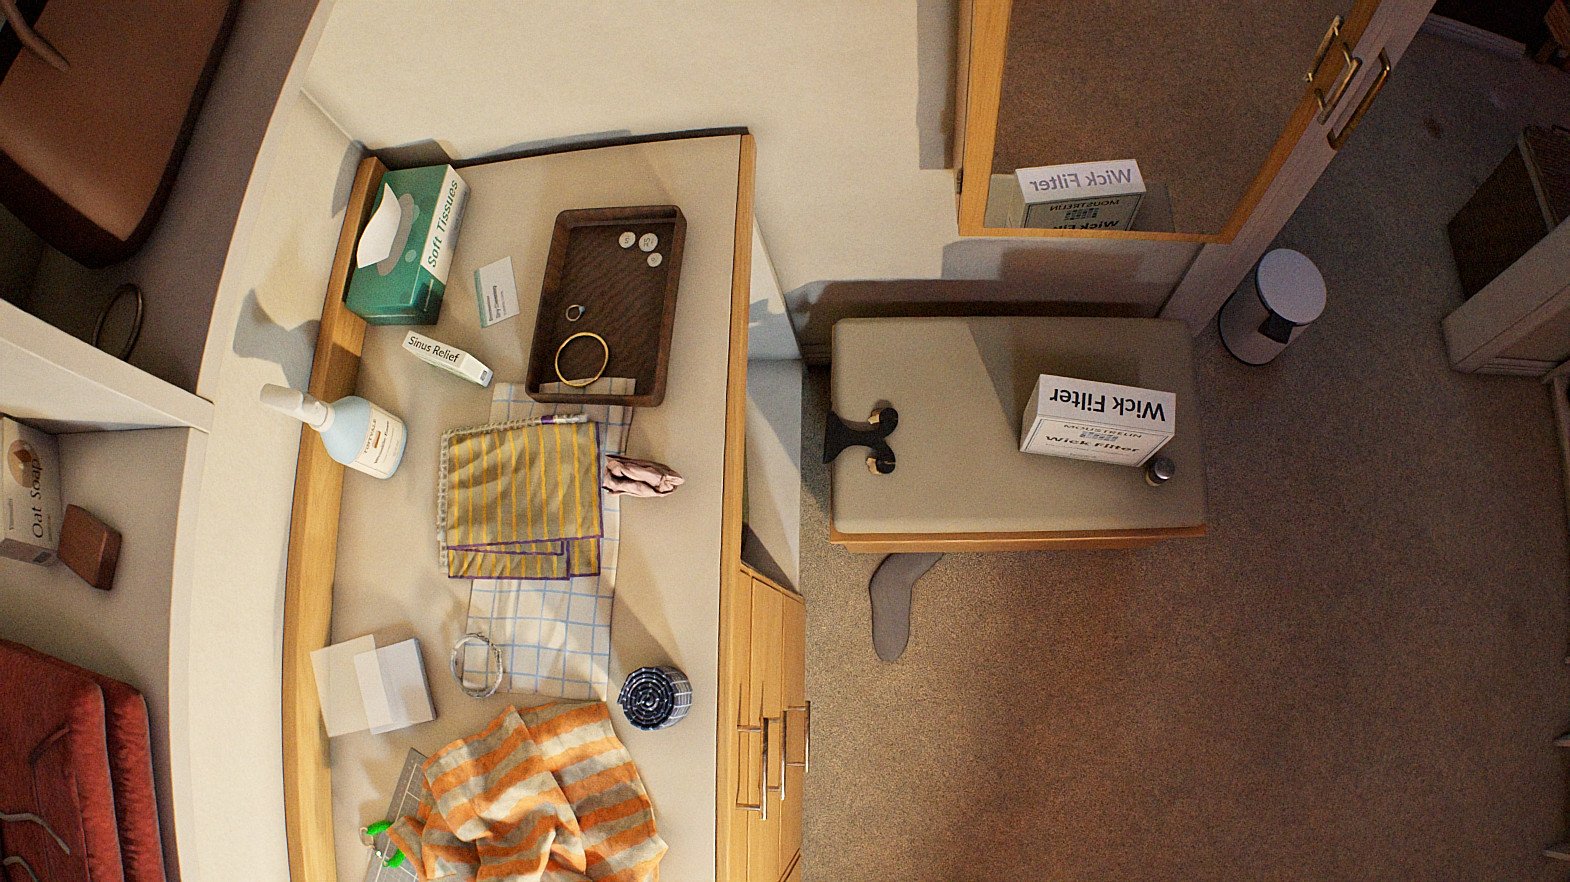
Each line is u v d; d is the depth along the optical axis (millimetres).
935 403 1375
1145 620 1686
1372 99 823
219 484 781
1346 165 1865
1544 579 1536
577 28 837
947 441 1359
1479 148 1827
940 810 1647
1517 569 1559
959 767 1665
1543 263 1241
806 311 1643
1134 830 1581
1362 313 1770
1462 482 1637
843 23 840
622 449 951
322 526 941
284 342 899
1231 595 1671
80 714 324
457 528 939
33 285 487
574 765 869
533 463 939
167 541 402
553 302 999
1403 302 1761
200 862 655
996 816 1630
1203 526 1325
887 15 824
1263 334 1608
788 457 1757
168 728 374
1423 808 1469
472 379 968
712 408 951
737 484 930
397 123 983
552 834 826
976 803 1642
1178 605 1683
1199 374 1791
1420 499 1648
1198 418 1318
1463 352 1631
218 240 448
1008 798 1636
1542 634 1504
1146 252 1328
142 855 334
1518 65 1877
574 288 1003
